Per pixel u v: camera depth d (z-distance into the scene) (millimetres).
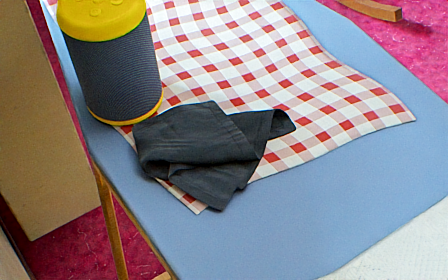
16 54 1093
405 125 650
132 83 614
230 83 688
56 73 1942
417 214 594
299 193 611
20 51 1093
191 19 743
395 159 628
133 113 645
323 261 572
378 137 643
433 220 589
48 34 2034
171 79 694
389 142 640
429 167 622
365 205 601
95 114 656
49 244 1625
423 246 574
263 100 674
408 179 615
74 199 1447
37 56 1120
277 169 625
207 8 752
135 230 1638
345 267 565
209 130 631
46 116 1228
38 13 2089
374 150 635
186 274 569
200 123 638
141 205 610
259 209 603
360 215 596
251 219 597
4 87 1128
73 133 1299
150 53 612
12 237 1640
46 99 1198
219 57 709
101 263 1591
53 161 1324
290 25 731
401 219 592
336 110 662
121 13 562
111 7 567
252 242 584
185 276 568
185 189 606
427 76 1884
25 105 1181
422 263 565
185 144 616
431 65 1907
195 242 586
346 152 635
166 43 724
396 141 640
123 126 660
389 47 1952
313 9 746
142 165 611
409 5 2048
